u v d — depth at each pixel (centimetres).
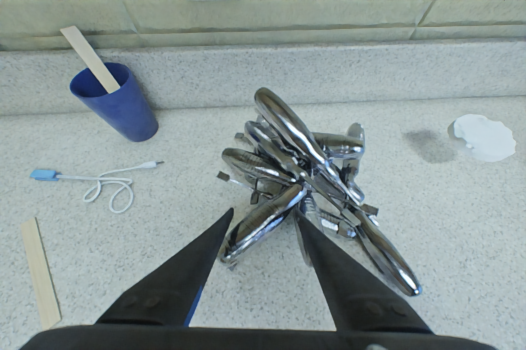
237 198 26.9
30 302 21.0
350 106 35.9
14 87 29.5
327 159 18.9
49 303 20.8
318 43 27.7
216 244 11.8
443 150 31.1
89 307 20.8
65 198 26.8
